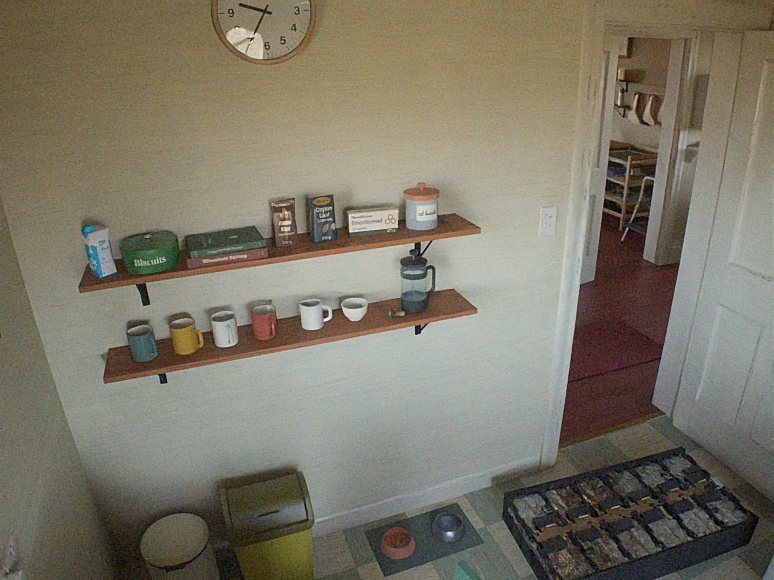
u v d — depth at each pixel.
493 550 2.279
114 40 1.460
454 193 2.001
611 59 4.093
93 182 1.578
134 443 1.931
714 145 2.506
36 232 1.570
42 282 1.627
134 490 2.001
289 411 2.104
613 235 5.995
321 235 1.750
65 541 1.529
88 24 1.422
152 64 1.518
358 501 2.398
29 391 1.495
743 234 2.394
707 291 2.629
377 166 1.865
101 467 1.920
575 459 2.779
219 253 1.611
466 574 1.198
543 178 2.107
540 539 2.159
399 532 2.377
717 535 2.093
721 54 2.370
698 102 4.580
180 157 1.640
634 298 4.511
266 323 1.779
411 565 2.220
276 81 1.654
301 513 1.963
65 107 1.478
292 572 2.050
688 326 2.825
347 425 2.222
